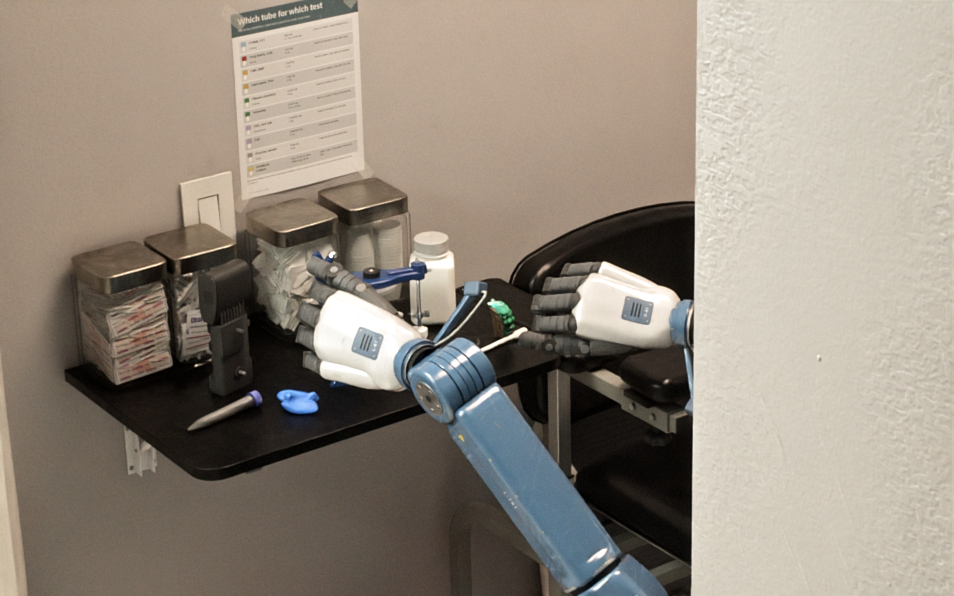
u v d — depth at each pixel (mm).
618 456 3753
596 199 3903
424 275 3362
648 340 3204
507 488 2848
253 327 3522
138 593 3600
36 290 3338
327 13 3482
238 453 3143
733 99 1758
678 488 3646
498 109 3725
